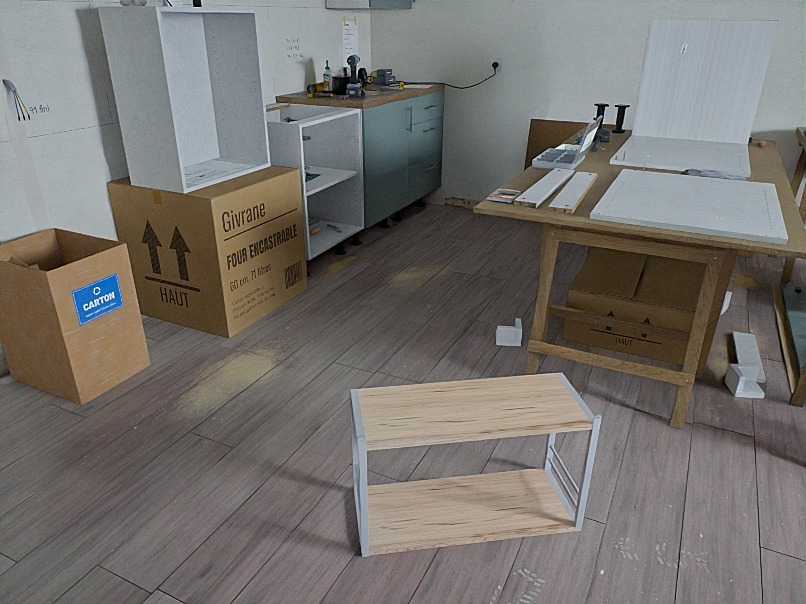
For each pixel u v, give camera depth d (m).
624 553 1.686
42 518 1.795
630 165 2.672
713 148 2.946
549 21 3.975
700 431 2.187
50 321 2.186
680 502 1.865
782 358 2.660
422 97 4.136
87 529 1.758
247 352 2.689
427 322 2.960
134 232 2.807
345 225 3.788
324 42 4.055
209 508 1.835
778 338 2.826
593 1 3.818
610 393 2.406
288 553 1.682
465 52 4.293
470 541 1.712
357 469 1.817
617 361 2.240
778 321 2.974
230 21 2.838
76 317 2.219
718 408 2.316
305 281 3.279
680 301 2.575
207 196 2.556
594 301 2.664
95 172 2.709
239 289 2.793
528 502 1.839
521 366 2.590
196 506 1.842
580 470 1.995
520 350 2.714
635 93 3.913
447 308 3.104
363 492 1.573
